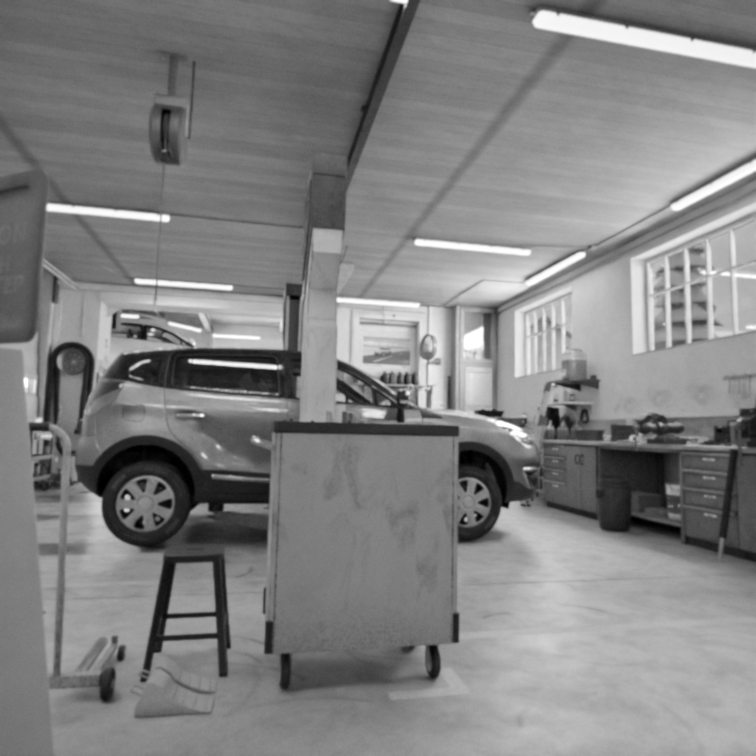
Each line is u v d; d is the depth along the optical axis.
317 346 3.700
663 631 2.747
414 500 2.146
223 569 2.405
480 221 6.706
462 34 3.569
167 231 7.295
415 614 2.108
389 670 2.227
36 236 0.807
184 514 4.379
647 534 5.487
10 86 4.230
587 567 4.048
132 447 4.682
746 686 2.156
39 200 0.812
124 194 6.158
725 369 5.734
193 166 5.460
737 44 3.585
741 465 4.174
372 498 2.114
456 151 5.053
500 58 3.789
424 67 3.900
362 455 2.120
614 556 4.444
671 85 4.037
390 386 11.096
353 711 1.895
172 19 3.496
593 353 8.009
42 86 4.221
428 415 4.906
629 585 3.585
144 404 4.398
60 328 9.846
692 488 4.899
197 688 1.989
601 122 4.534
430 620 2.118
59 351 9.810
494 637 2.614
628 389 7.219
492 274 8.923
